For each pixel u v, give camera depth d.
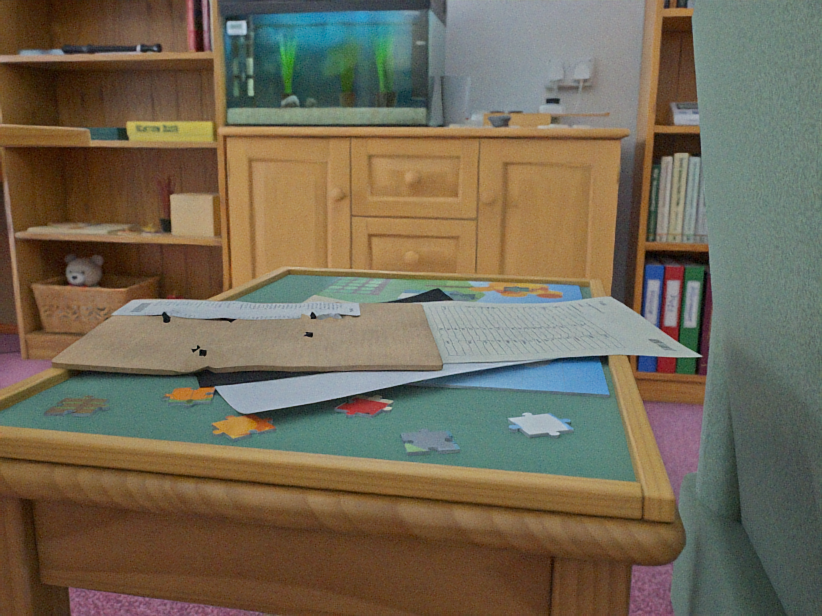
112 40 2.546
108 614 1.168
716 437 0.887
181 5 2.474
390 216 2.100
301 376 0.523
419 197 2.080
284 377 0.521
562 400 0.485
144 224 2.664
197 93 2.526
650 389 2.171
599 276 2.021
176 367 0.526
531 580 0.381
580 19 2.276
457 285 0.875
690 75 2.220
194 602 0.424
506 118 2.007
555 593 0.369
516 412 0.463
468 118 2.310
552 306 0.757
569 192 1.992
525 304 0.769
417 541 0.388
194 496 0.373
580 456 0.397
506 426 0.439
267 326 0.639
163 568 0.423
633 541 0.333
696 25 0.815
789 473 0.633
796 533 0.632
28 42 2.475
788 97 0.527
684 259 2.242
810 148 0.493
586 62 2.266
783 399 0.627
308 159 2.112
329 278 0.927
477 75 2.368
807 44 0.477
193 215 2.391
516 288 0.871
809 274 0.523
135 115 2.586
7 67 2.387
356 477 0.363
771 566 0.738
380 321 0.662
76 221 2.714
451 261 2.097
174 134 2.323
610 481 0.350
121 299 2.455
